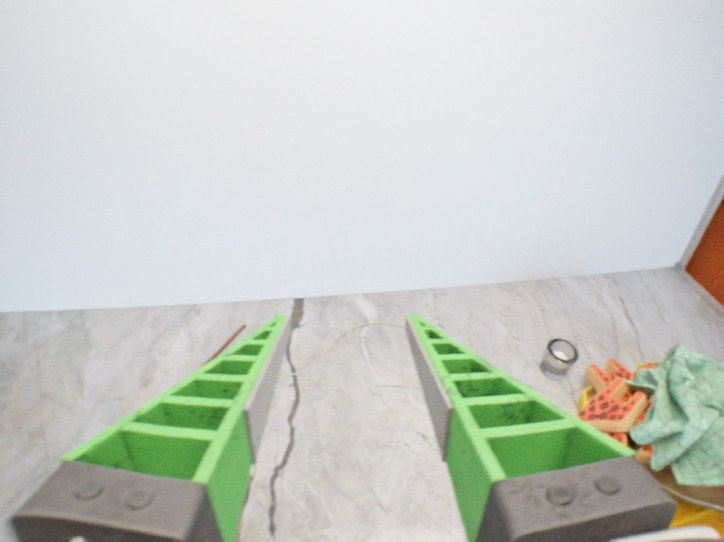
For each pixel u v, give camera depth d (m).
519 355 0.699
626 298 0.846
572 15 0.533
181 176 0.606
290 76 0.545
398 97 0.590
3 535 0.377
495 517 0.053
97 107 0.507
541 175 0.717
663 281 0.910
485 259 0.822
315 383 0.633
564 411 0.076
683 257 0.948
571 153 0.697
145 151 0.568
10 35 0.418
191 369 0.635
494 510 0.054
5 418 0.497
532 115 0.639
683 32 0.565
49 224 0.599
